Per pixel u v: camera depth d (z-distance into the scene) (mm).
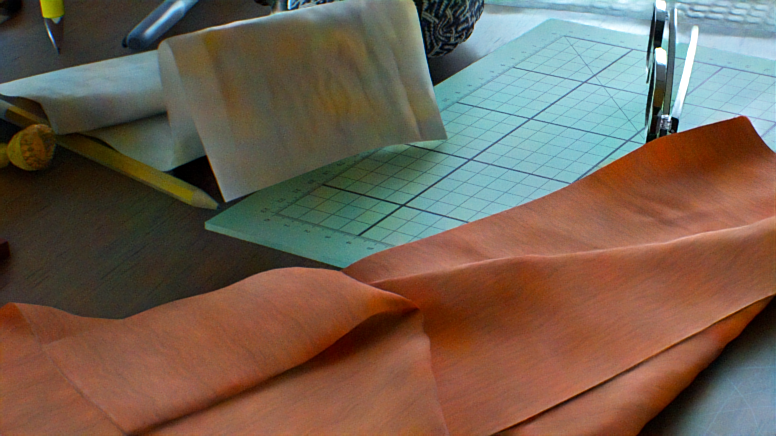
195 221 645
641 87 768
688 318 569
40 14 862
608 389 527
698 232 630
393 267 602
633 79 777
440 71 792
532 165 688
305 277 572
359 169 683
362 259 608
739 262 595
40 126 683
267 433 504
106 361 541
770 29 848
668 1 888
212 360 536
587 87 767
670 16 794
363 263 606
